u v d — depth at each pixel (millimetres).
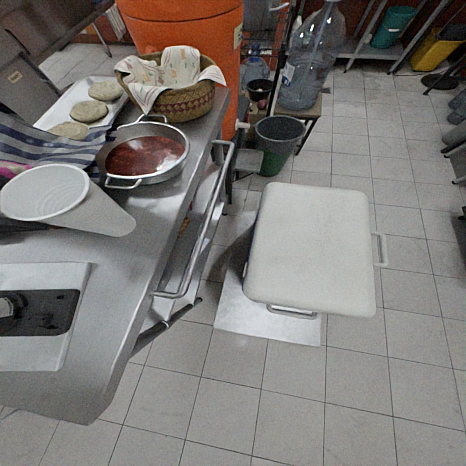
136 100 329
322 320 971
